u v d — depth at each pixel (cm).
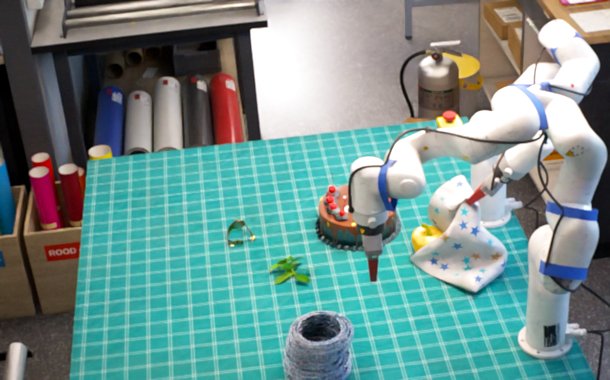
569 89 268.7
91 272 294.5
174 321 275.2
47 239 389.3
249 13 403.2
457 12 610.5
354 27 601.4
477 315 270.0
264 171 332.4
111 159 343.9
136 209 319.1
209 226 309.6
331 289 282.4
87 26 397.0
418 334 265.5
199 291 284.9
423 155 237.8
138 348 267.2
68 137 419.7
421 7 618.9
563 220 231.0
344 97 534.4
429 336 264.6
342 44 584.3
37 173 397.3
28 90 400.2
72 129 417.8
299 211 313.2
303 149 341.8
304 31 600.9
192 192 325.0
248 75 415.0
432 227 290.9
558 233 231.1
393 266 288.9
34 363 383.3
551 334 252.8
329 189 303.8
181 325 273.7
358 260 292.1
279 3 635.4
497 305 272.7
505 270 284.4
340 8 624.1
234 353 263.7
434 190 318.0
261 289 284.1
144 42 403.9
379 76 550.8
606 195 396.5
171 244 303.3
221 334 269.9
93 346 268.7
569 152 225.2
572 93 271.4
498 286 279.0
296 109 527.2
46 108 416.3
